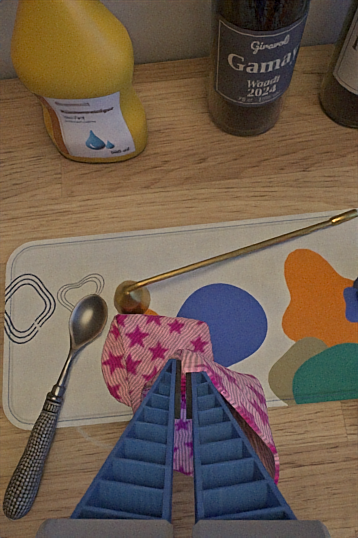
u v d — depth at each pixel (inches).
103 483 4.41
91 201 17.56
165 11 17.26
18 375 15.52
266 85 15.29
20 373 15.54
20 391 15.36
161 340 15.18
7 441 15.01
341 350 15.36
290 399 14.95
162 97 18.88
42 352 15.73
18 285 16.50
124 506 4.40
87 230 17.20
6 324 16.08
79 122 15.67
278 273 16.26
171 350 15.17
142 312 15.76
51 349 15.75
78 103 14.61
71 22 12.07
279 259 16.42
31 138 18.52
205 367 7.10
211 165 17.83
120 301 15.12
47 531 3.66
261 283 16.17
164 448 5.04
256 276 16.26
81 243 16.90
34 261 16.76
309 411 14.94
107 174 17.89
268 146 17.99
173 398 6.19
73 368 15.52
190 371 7.03
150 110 18.71
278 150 17.91
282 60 14.42
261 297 16.02
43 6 11.63
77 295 16.30
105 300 16.20
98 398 15.19
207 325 15.41
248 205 17.25
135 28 17.87
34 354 15.72
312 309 15.82
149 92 18.97
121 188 17.68
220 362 15.39
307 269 16.26
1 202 17.69
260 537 3.60
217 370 7.86
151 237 16.87
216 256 15.44
